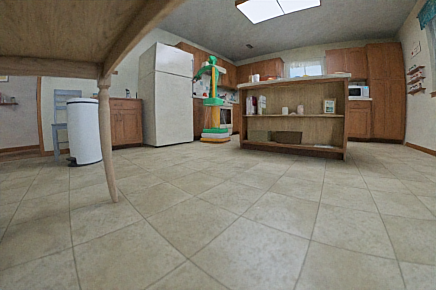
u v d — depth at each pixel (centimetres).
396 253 28.2
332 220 53.2
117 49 42.5
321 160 146.4
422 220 36.0
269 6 203.5
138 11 30.9
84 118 123.1
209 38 334.3
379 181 81.1
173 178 107.9
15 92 159.2
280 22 258.2
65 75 47.5
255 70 417.8
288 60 379.3
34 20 20.6
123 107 206.3
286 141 178.9
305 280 29.9
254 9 214.4
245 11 221.1
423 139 145.8
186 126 266.8
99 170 115.2
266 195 81.7
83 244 37.4
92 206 61.4
